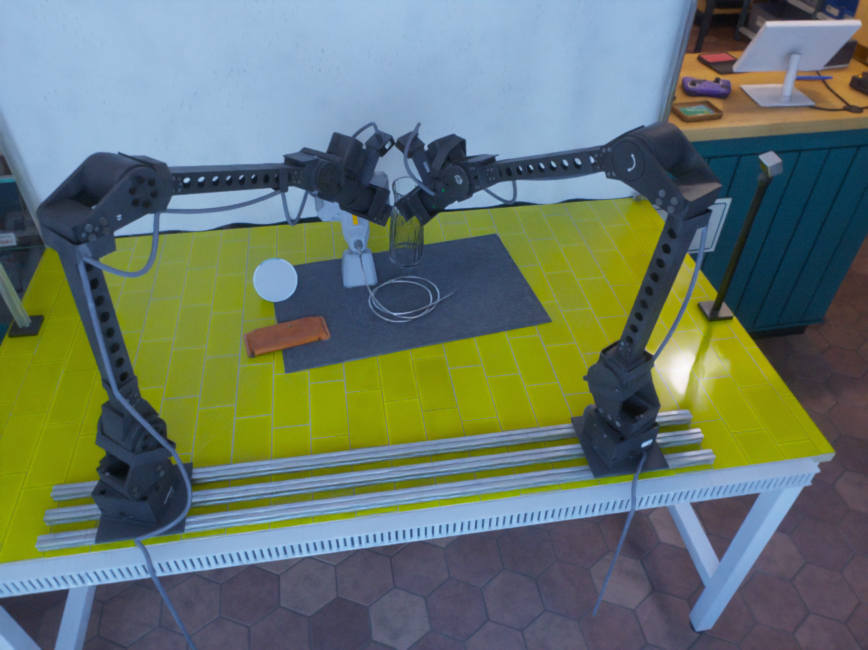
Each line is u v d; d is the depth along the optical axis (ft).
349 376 4.528
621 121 5.758
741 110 6.451
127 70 4.887
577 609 5.979
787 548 6.440
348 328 4.866
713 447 4.110
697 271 3.171
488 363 4.633
